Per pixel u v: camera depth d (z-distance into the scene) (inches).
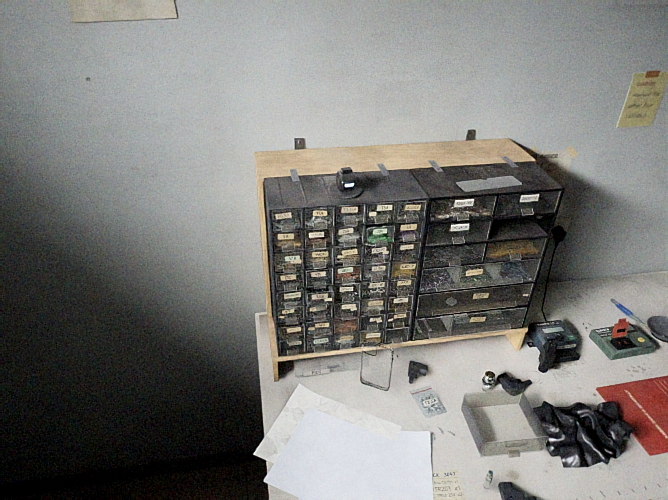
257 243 56.34
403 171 47.06
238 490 73.39
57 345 59.17
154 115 46.69
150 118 46.77
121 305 57.67
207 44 44.16
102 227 51.94
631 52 51.69
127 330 59.78
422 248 45.88
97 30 42.07
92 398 64.78
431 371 53.49
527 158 50.07
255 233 55.58
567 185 59.56
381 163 48.22
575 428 45.18
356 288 49.03
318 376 52.65
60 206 49.90
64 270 53.89
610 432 45.19
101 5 41.04
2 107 44.02
